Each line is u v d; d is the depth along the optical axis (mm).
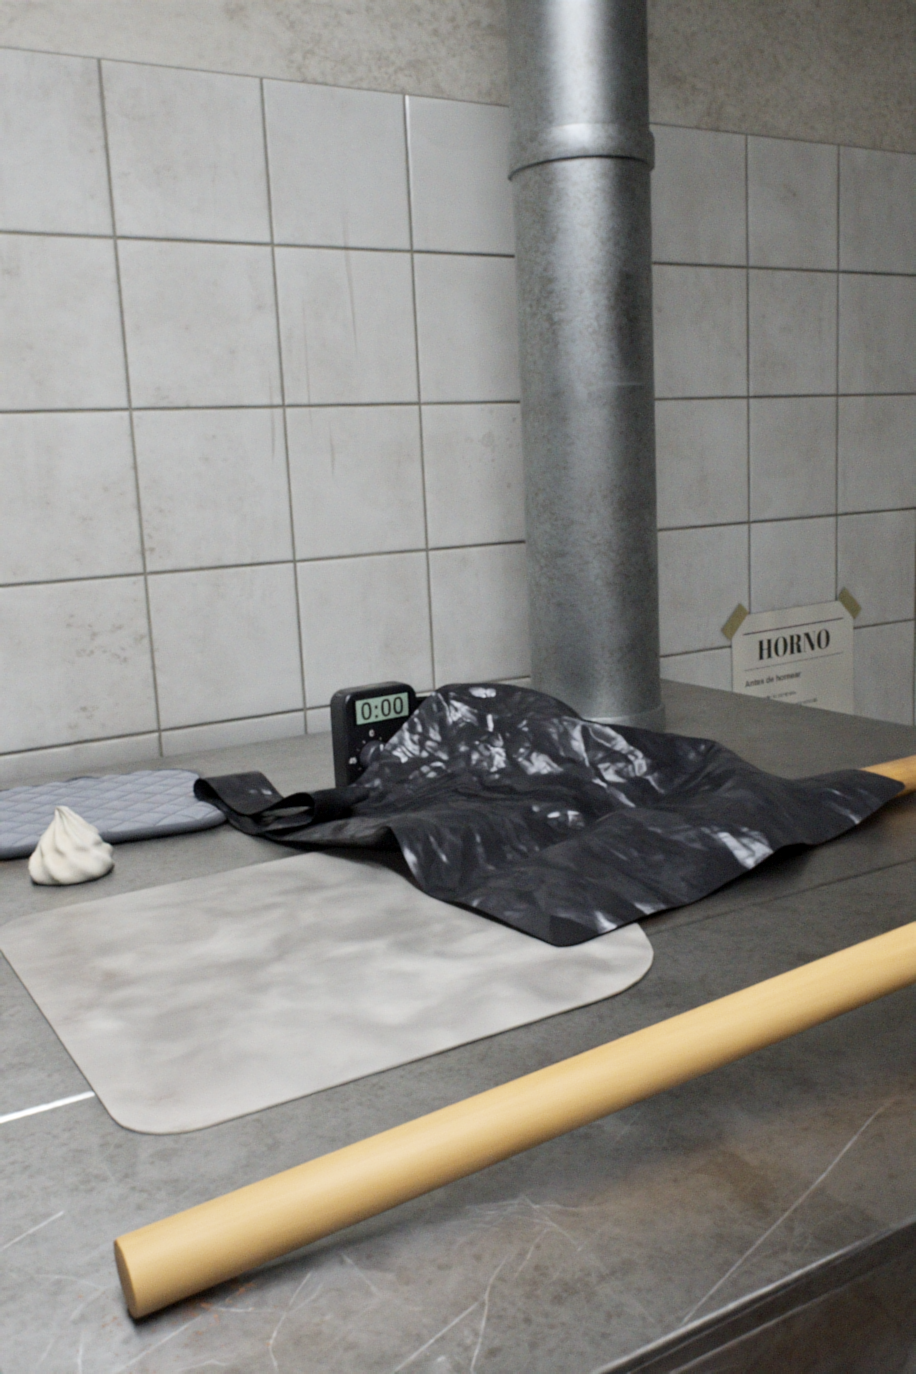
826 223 1521
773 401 1515
